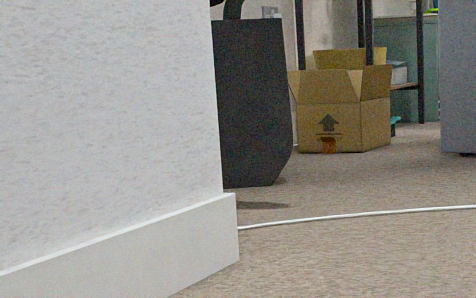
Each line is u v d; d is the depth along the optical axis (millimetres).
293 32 4033
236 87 2657
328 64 4006
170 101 1528
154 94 1480
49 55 1232
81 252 1276
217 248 1661
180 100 1559
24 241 1191
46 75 1226
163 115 1508
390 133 3767
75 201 1290
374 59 4029
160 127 1499
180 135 1561
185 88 1574
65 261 1243
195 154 1612
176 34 1542
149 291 1446
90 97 1318
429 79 4807
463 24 3100
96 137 1334
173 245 1513
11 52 1162
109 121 1364
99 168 1342
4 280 1132
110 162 1368
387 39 4823
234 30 2637
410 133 4233
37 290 1190
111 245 1344
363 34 4732
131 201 1423
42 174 1222
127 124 1409
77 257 1267
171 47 1528
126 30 1402
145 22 1452
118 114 1385
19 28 1176
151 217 1479
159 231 1470
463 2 3086
